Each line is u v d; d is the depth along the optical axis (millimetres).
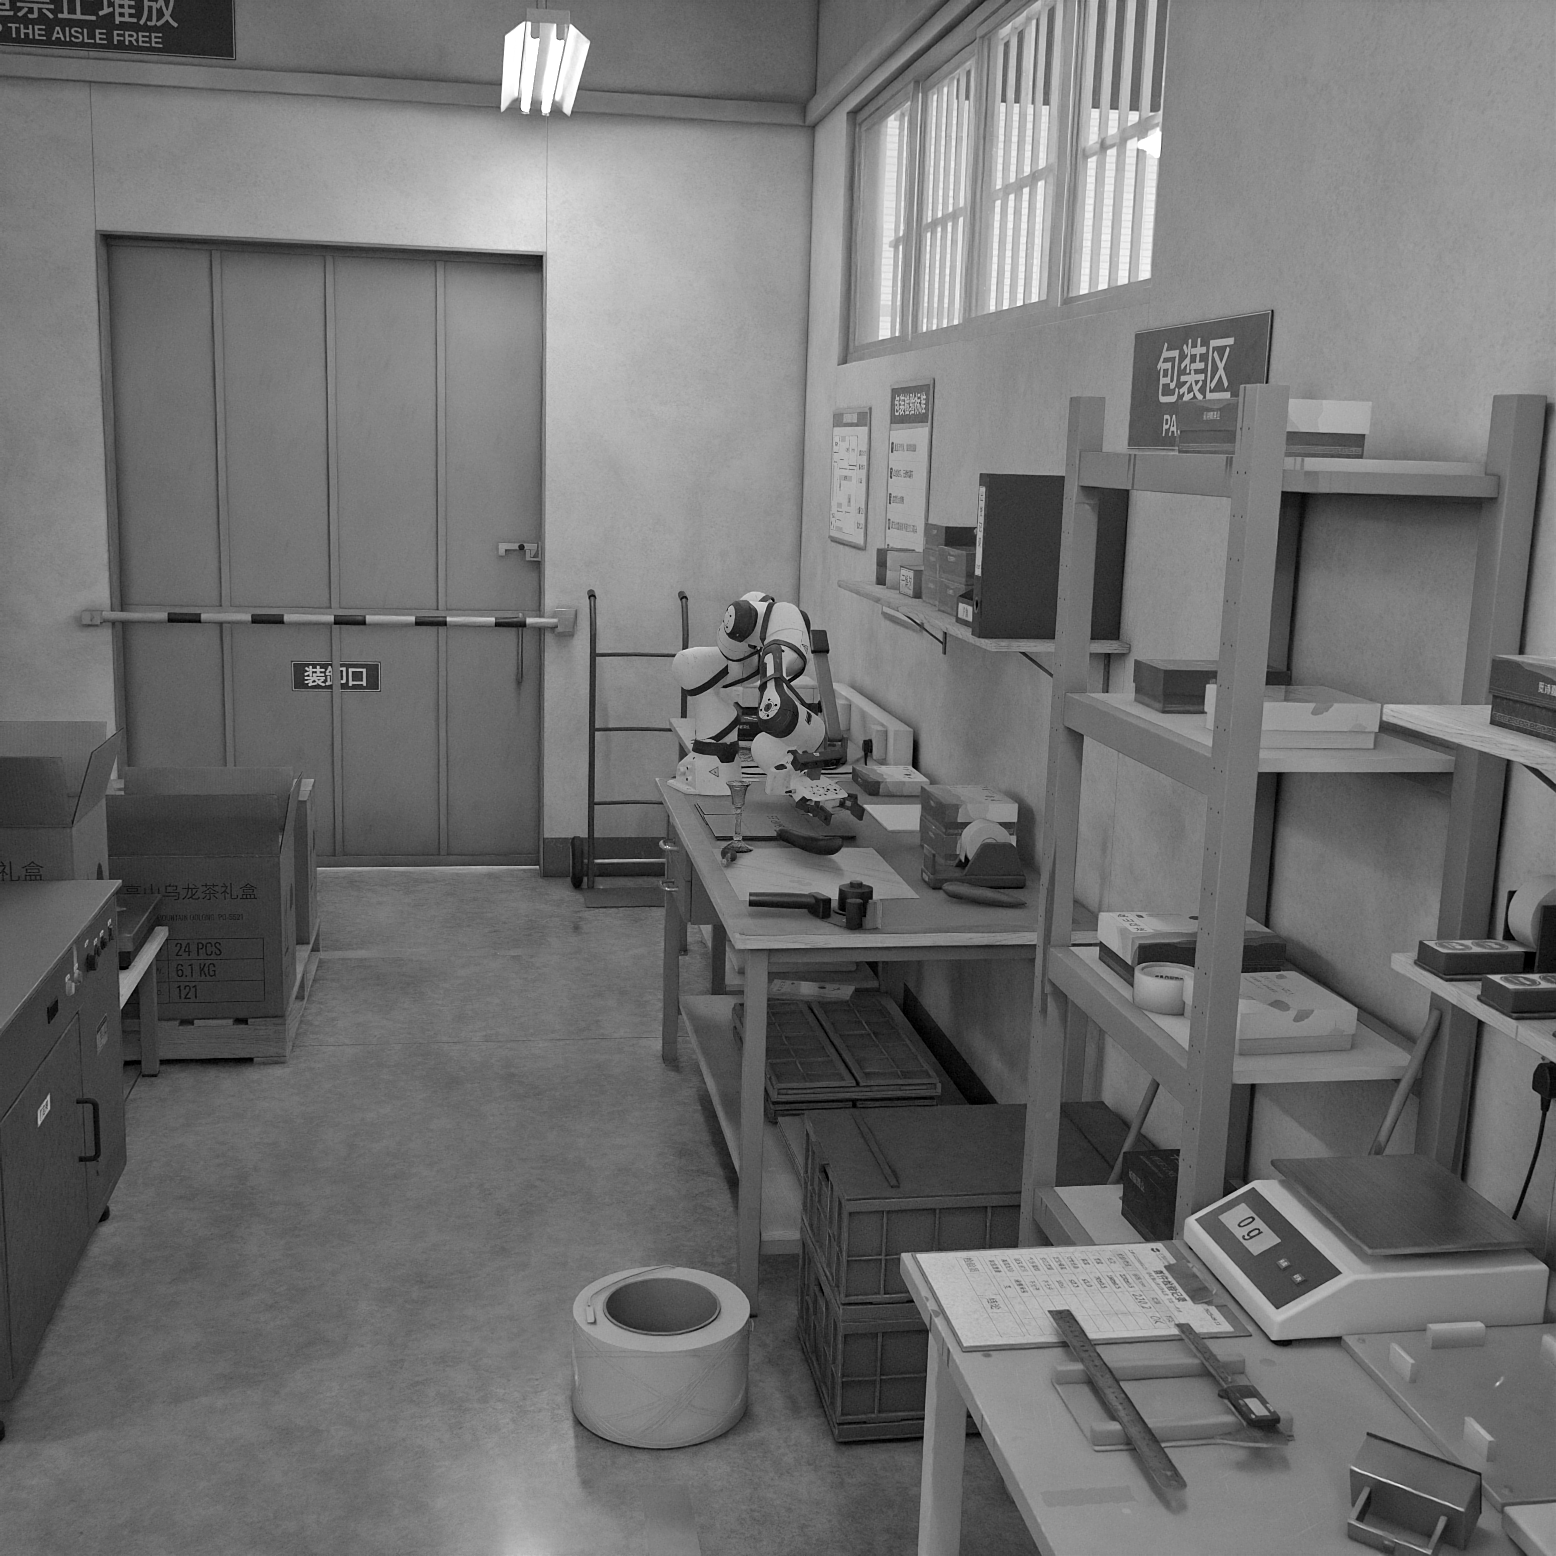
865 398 5742
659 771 6992
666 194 6576
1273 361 2782
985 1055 4380
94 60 6136
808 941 3348
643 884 6931
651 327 6660
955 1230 3031
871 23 5647
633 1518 2846
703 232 6624
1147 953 2514
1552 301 2057
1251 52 2860
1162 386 3220
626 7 6428
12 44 6121
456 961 5837
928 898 3652
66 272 6293
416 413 6719
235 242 6434
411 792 6992
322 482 6711
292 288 6561
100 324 6340
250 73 6225
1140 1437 1625
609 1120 4511
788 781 4011
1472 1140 2225
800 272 6711
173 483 6624
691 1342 3039
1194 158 3089
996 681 4283
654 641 6890
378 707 6907
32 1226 3083
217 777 5049
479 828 7064
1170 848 3201
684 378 6716
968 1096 4534
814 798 3917
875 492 5598
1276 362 2771
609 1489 2923
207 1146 4269
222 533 6678
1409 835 2375
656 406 6719
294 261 6544
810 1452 3048
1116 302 3568
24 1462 2948
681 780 4746
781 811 4419
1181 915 2667
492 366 6731
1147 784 3311
